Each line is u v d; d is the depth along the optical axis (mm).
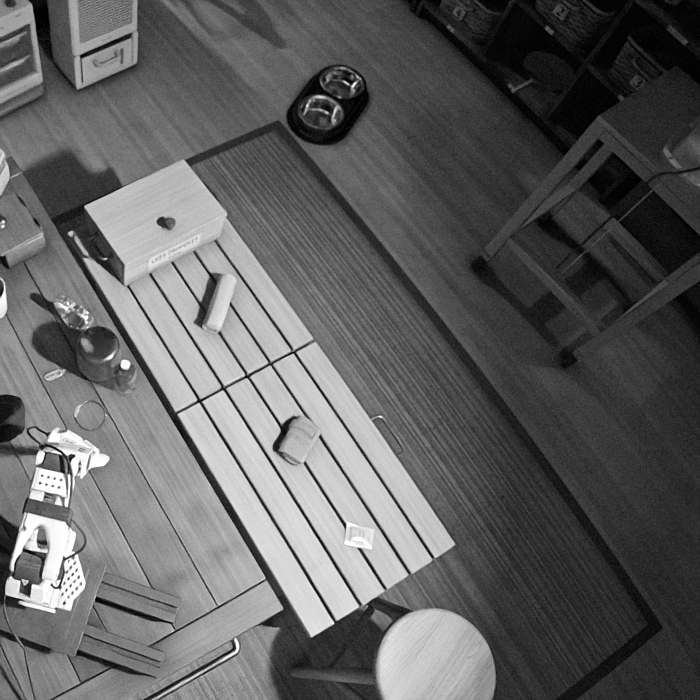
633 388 1889
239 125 2307
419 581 1704
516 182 2191
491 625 1652
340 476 1388
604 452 1816
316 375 1477
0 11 2043
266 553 1332
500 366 1930
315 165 2231
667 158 1361
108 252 1557
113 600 985
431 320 1995
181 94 2370
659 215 1893
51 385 1164
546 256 2074
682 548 1698
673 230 1869
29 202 1315
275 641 1661
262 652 1652
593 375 1909
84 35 2164
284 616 1506
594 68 1942
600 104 2232
